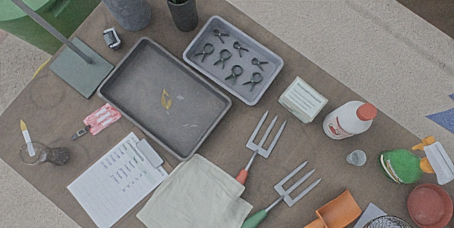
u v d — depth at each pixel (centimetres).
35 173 84.9
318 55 173.4
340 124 73.8
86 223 82.8
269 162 85.1
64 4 124.3
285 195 83.3
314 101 81.4
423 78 171.1
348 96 87.9
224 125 86.7
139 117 86.9
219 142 86.0
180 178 83.9
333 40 174.7
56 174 84.8
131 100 87.6
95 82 87.9
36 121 87.1
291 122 86.8
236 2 178.5
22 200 161.9
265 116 86.7
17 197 162.2
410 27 175.7
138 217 82.2
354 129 71.6
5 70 172.8
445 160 62.9
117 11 79.8
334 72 171.9
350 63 172.6
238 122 86.8
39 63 173.3
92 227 82.7
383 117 86.9
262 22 176.5
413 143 85.7
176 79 88.5
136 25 88.2
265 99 87.8
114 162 84.6
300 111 81.0
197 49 89.7
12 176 163.9
